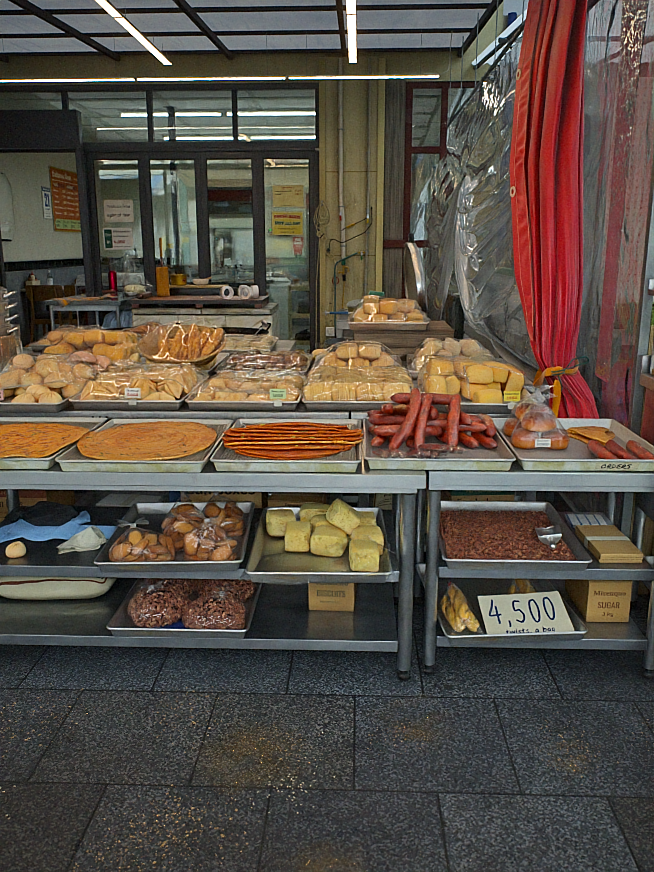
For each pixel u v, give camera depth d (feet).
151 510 8.840
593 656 8.016
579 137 9.865
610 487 7.111
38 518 8.557
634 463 7.057
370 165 23.417
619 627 7.742
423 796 5.988
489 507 8.872
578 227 9.861
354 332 12.653
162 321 21.120
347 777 6.204
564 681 7.559
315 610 8.114
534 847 5.480
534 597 7.841
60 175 35.514
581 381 9.980
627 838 5.562
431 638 7.570
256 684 7.517
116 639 7.590
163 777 6.208
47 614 8.037
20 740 6.674
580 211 9.847
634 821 5.725
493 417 8.798
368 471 7.138
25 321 31.929
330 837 5.576
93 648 8.194
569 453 7.701
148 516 8.754
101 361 11.262
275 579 7.023
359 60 22.724
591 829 5.648
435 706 7.154
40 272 33.398
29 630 7.704
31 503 9.685
